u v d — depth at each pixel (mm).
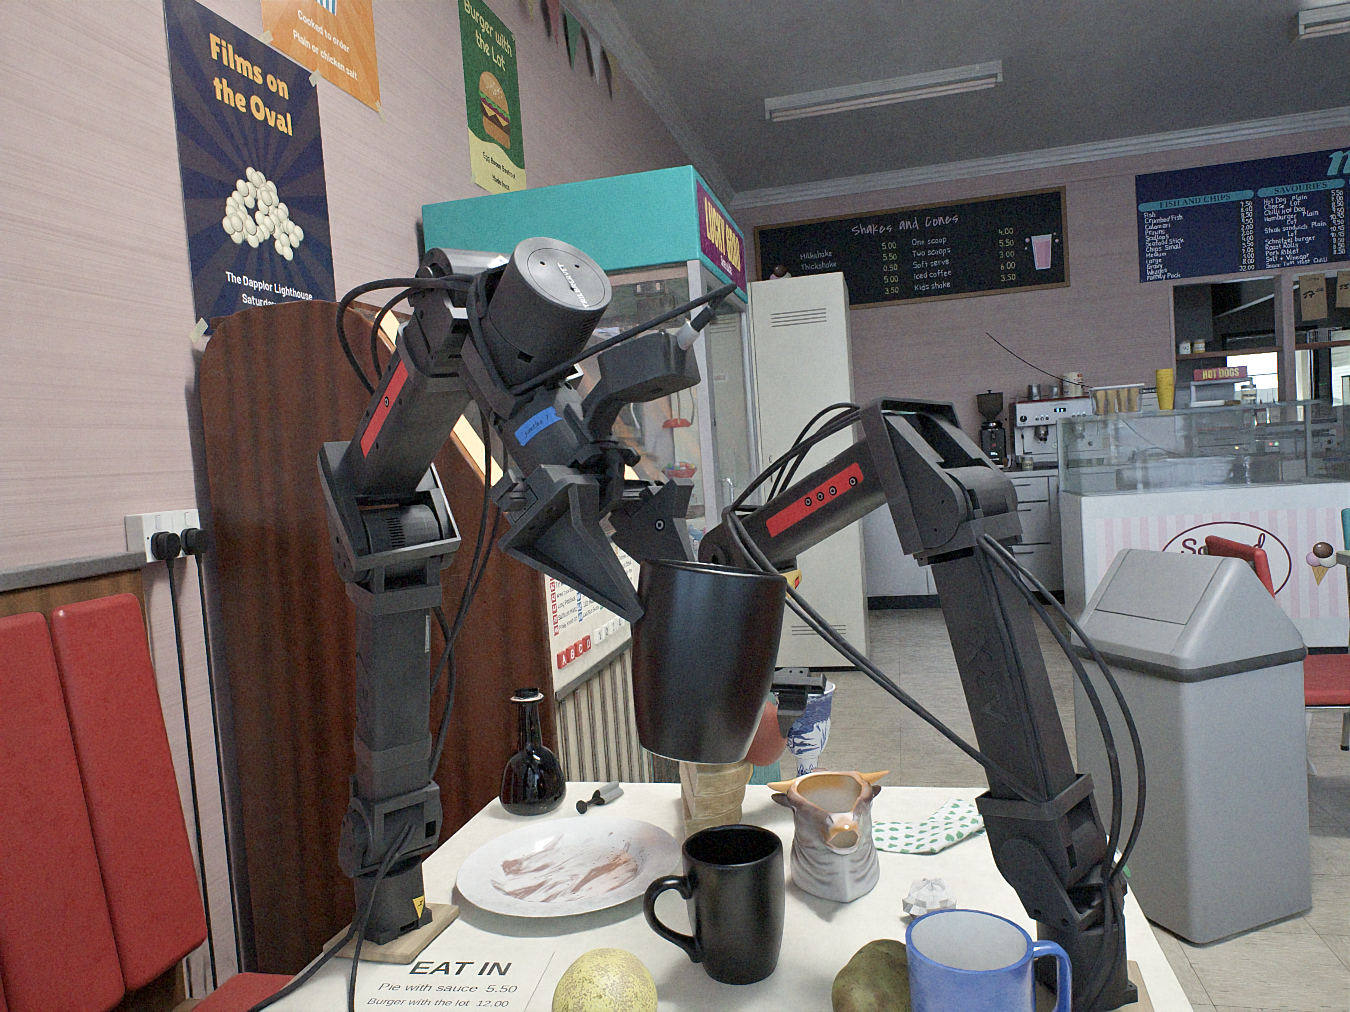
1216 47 4817
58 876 1134
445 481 1432
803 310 4596
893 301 6712
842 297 4549
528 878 941
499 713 1438
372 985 771
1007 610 657
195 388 1559
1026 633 695
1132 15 4365
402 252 2254
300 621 1511
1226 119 6000
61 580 1209
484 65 2788
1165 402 4621
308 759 1526
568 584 506
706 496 2174
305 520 1496
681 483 584
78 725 1203
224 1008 1241
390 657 765
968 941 646
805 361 4613
